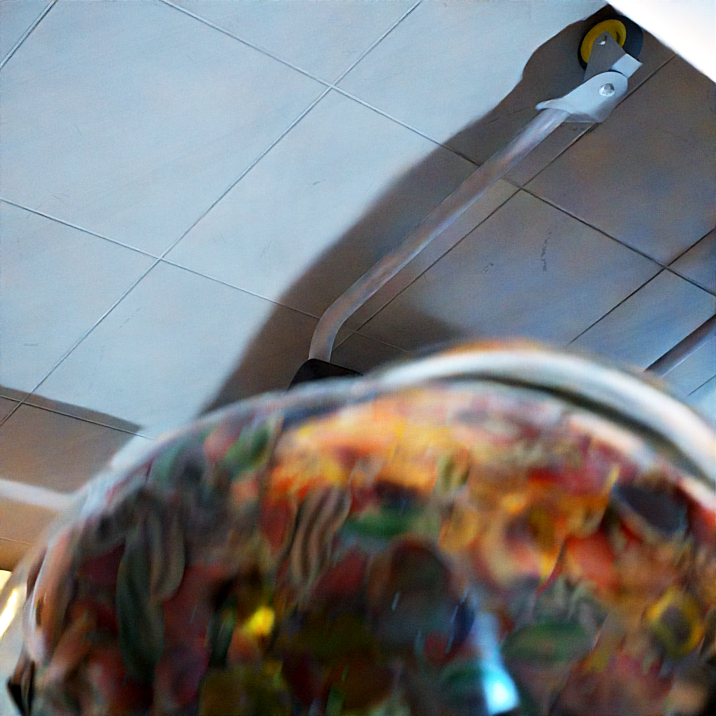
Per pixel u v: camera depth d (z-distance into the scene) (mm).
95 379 1554
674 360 1723
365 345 1639
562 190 1501
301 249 1467
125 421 1635
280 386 1660
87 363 1527
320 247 1473
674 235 1621
